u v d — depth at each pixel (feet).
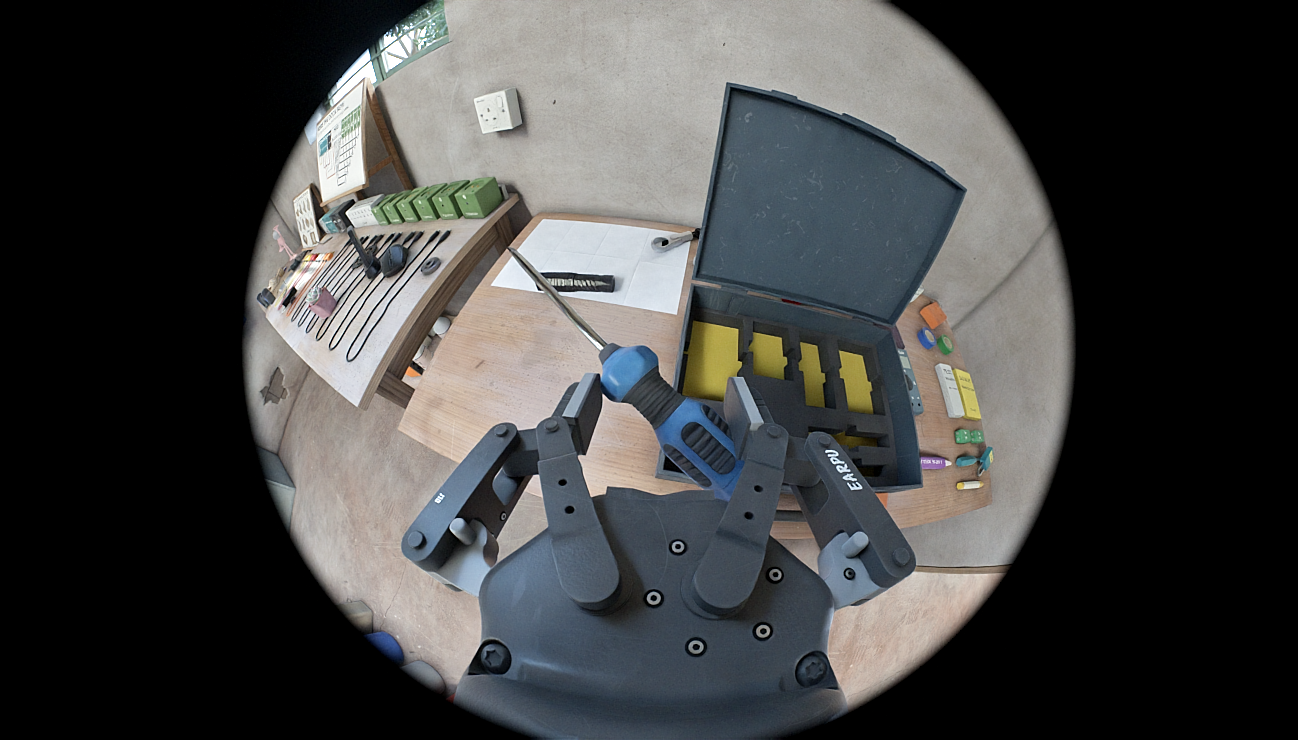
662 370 1.257
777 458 0.249
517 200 1.871
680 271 1.631
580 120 1.329
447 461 3.157
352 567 1.657
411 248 1.458
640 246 1.750
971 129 0.581
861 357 1.321
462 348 1.255
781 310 1.225
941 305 1.648
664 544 0.173
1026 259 0.899
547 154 1.555
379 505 2.497
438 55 0.757
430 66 0.812
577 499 0.189
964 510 0.787
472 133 1.373
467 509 0.182
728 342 1.326
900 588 2.153
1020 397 0.965
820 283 1.144
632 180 1.683
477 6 0.523
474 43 0.764
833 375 1.164
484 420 1.062
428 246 1.459
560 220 1.912
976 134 0.580
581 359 1.265
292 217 1.840
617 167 1.609
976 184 0.834
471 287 3.149
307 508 1.807
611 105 1.233
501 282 1.526
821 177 0.828
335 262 1.433
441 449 0.959
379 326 1.072
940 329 1.564
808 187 0.870
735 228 1.059
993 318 1.382
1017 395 1.004
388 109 0.999
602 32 0.826
